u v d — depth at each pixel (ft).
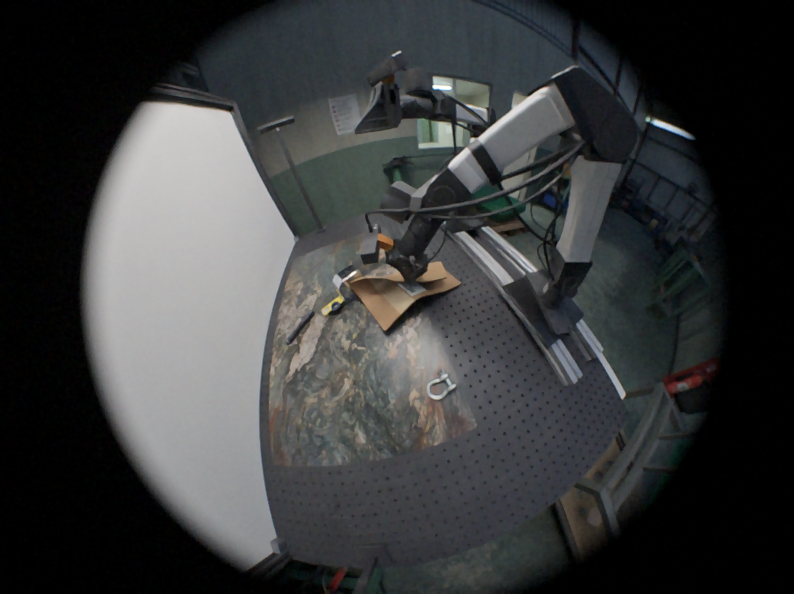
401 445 0.739
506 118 0.348
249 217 1.372
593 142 0.220
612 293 3.452
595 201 0.388
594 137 0.192
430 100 0.736
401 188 0.781
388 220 2.502
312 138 3.691
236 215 1.144
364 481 0.597
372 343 1.218
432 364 1.065
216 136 0.625
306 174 4.593
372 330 1.291
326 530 0.311
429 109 0.780
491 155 0.481
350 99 3.058
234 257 1.102
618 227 6.575
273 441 0.705
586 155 0.284
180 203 0.456
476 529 0.301
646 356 1.724
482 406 0.832
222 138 0.716
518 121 0.330
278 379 1.046
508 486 0.454
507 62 2.121
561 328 0.879
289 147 3.587
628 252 4.665
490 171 0.529
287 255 2.222
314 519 0.356
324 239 2.414
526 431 0.656
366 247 0.917
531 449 0.570
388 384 1.007
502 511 0.349
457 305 1.351
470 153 0.503
